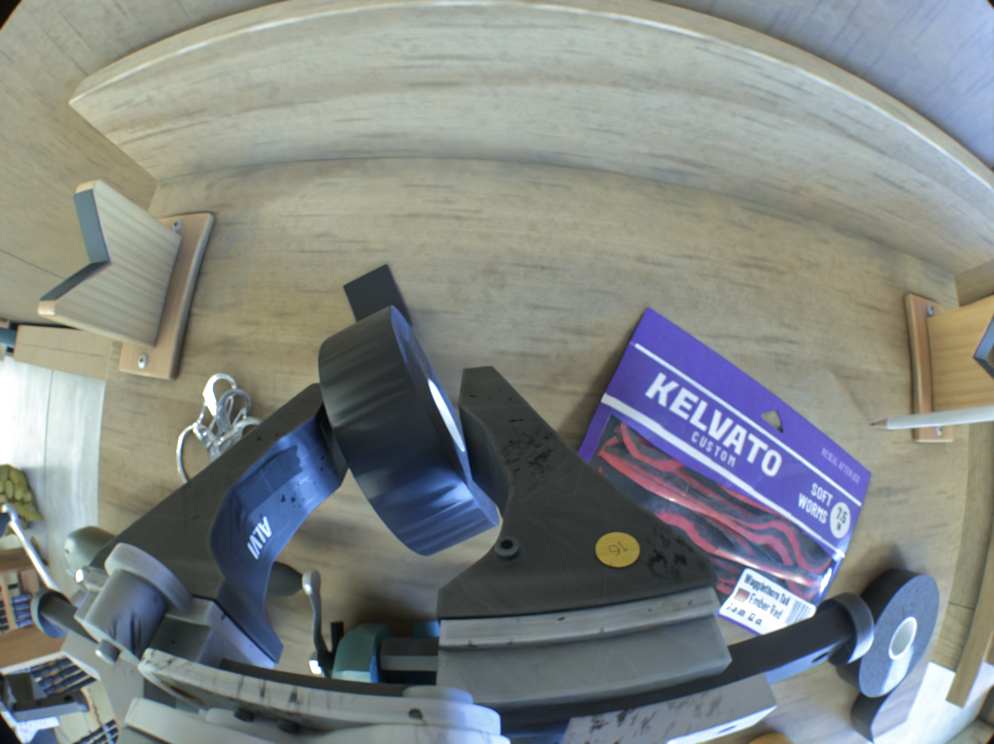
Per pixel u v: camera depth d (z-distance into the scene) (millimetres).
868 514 178
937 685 874
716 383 187
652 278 197
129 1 93
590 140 181
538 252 199
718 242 201
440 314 194
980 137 108
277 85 144
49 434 1048
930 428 178
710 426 178
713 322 194
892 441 185
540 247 199
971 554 253
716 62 118
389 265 197
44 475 1021
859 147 134
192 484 80
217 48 114
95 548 127
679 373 186
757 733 157
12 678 77
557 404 188
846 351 193
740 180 188
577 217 202
